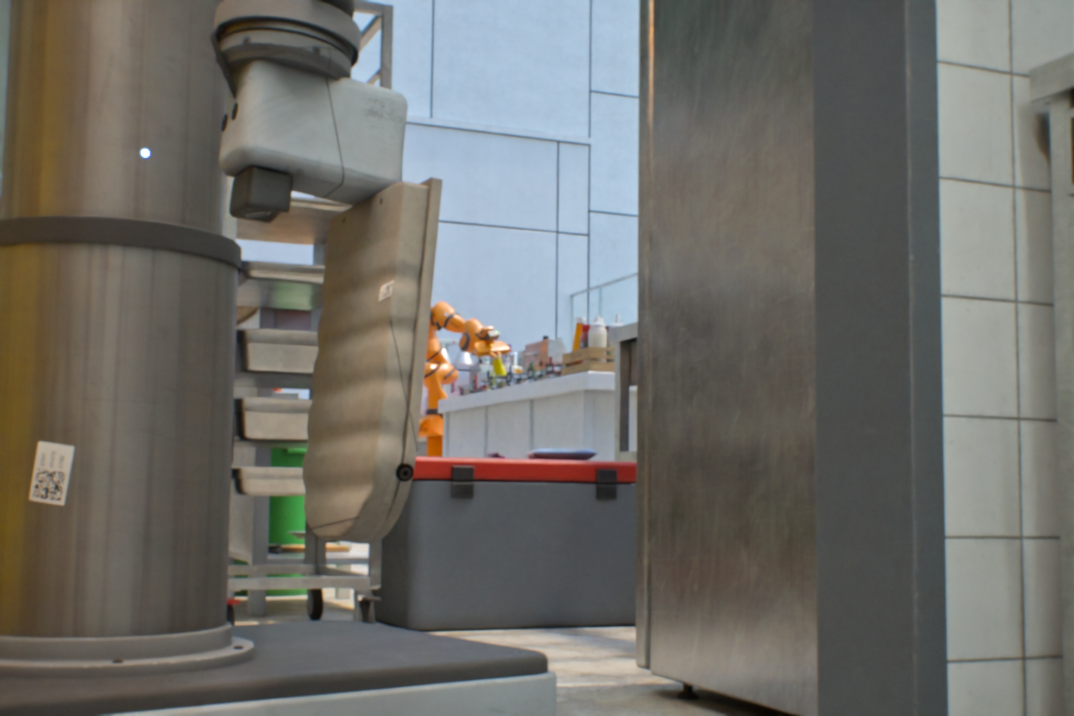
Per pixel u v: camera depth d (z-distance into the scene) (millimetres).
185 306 812
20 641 762
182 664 775
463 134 10517
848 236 1776
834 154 1814
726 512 2132
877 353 1706
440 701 820
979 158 1714
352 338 643
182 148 828
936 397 1653
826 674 1775
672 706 2225
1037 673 1682
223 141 632
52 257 785
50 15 814
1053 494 1715
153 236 798
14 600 770
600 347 5375
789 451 1974
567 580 3519
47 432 775
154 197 813
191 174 834
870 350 1720
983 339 1692
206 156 846
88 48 808
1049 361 1731
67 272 784
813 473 1914
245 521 3946
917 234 1663
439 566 3386
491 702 844
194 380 815
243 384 3478
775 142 2050
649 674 2623
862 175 1753
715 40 2238
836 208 1804
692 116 2300
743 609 2071
